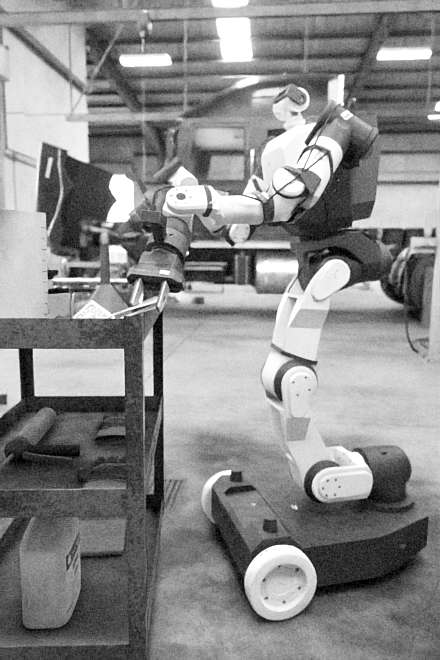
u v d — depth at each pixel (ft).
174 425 10.321
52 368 15.297
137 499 3.518
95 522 5.600
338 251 5.414
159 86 72.477
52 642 3.944
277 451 9.006
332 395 12.622
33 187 44.414
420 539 5.625
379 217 93.258
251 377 14.392
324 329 23.755
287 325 5.605
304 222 5.069
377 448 5.901
